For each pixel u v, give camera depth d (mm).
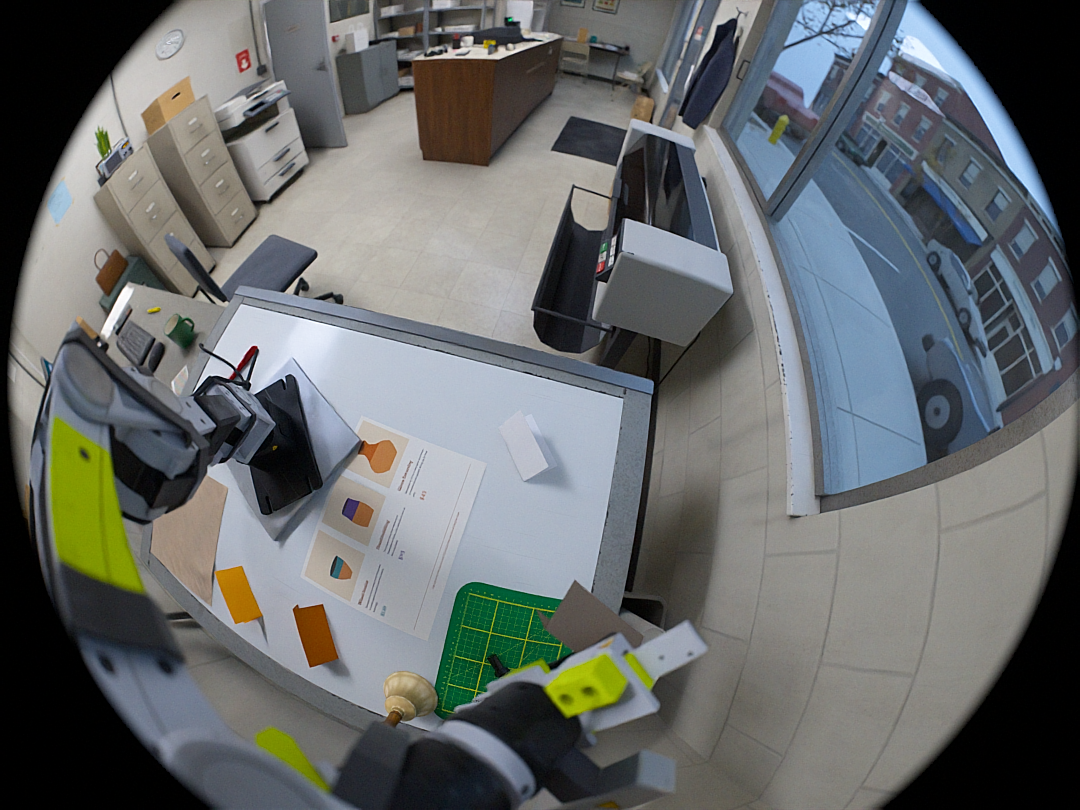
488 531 428
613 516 456
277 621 309
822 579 372
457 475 454
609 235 983
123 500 68
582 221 2103
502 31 1618
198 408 173
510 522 438
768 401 696
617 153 2686
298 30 1033
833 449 525
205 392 251
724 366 953
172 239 583
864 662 198
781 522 536
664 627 802
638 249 687
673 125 2121
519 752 80
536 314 1197
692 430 1072
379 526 407
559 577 413
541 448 487
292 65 1386
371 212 1937
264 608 311
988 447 144
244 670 288
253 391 451
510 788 64
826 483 490
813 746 162
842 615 292
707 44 1294
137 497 78
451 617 368
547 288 1307
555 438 497
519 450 466
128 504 71
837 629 286
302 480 392
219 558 321
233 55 785
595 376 544
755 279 840
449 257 1814
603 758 389
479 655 349
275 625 304
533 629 375
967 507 144
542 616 233
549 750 83
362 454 444
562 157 2501
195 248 1319
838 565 351
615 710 110
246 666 304
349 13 1578
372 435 458
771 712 298
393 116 2742
